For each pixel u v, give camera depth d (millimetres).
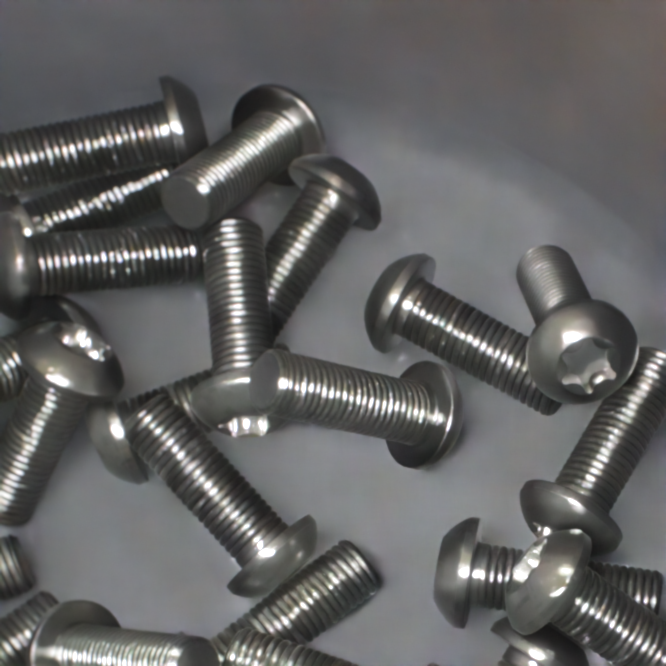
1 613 353
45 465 344
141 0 346
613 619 312
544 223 362
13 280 337
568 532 312
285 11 345
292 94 356
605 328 322
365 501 352
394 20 337
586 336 321
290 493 354
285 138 356
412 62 347
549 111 336
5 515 348
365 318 342
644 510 345
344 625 344
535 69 327
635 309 355
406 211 372
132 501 358
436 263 368
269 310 340
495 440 353
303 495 354
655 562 341
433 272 349
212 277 339
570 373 329
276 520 334
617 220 349
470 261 367
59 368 328
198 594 349
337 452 356
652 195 329
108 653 320
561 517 321
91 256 346
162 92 345
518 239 365
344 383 323
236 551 332
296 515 353
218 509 331
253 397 320
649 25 288
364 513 351
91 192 359
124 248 349
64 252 344
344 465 355
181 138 345
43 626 328
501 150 358
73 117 374
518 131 349
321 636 344
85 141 346
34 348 329
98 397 333
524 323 361
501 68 334
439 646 340
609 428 330
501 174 363
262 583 329
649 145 317
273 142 352
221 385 326
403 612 343
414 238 370
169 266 354
